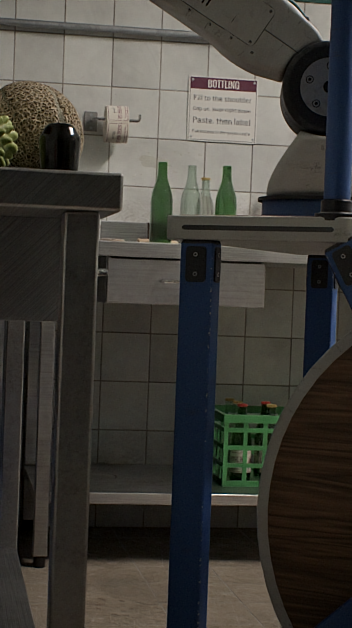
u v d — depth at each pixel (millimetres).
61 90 4009
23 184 1351
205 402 1618
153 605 3087
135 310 4062
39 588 3215
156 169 4062
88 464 1390
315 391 1603
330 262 1551
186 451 1628
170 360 4084
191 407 1625
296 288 4143
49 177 1355
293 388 4150
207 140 4080
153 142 4059
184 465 1629
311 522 1606
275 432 1626
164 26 4055
